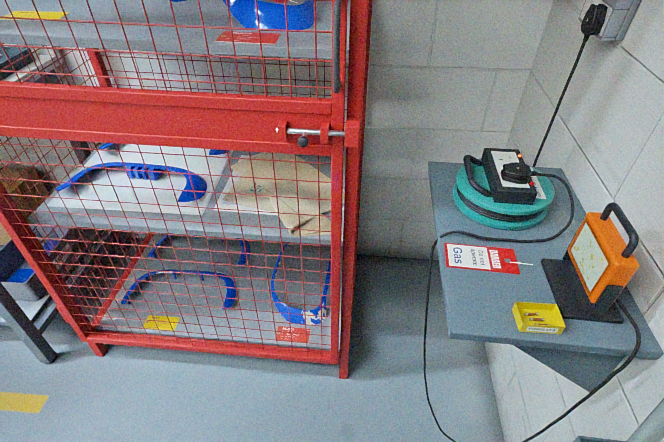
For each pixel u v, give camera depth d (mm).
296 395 1499
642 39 824
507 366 1400
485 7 1276
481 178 970
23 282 1644
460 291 800
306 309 1610
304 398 1490
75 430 1417
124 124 901
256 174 1354
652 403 729
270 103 829
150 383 1535
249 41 832
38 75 1408
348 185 968
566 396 1011
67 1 1034
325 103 817
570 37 1121
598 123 952
